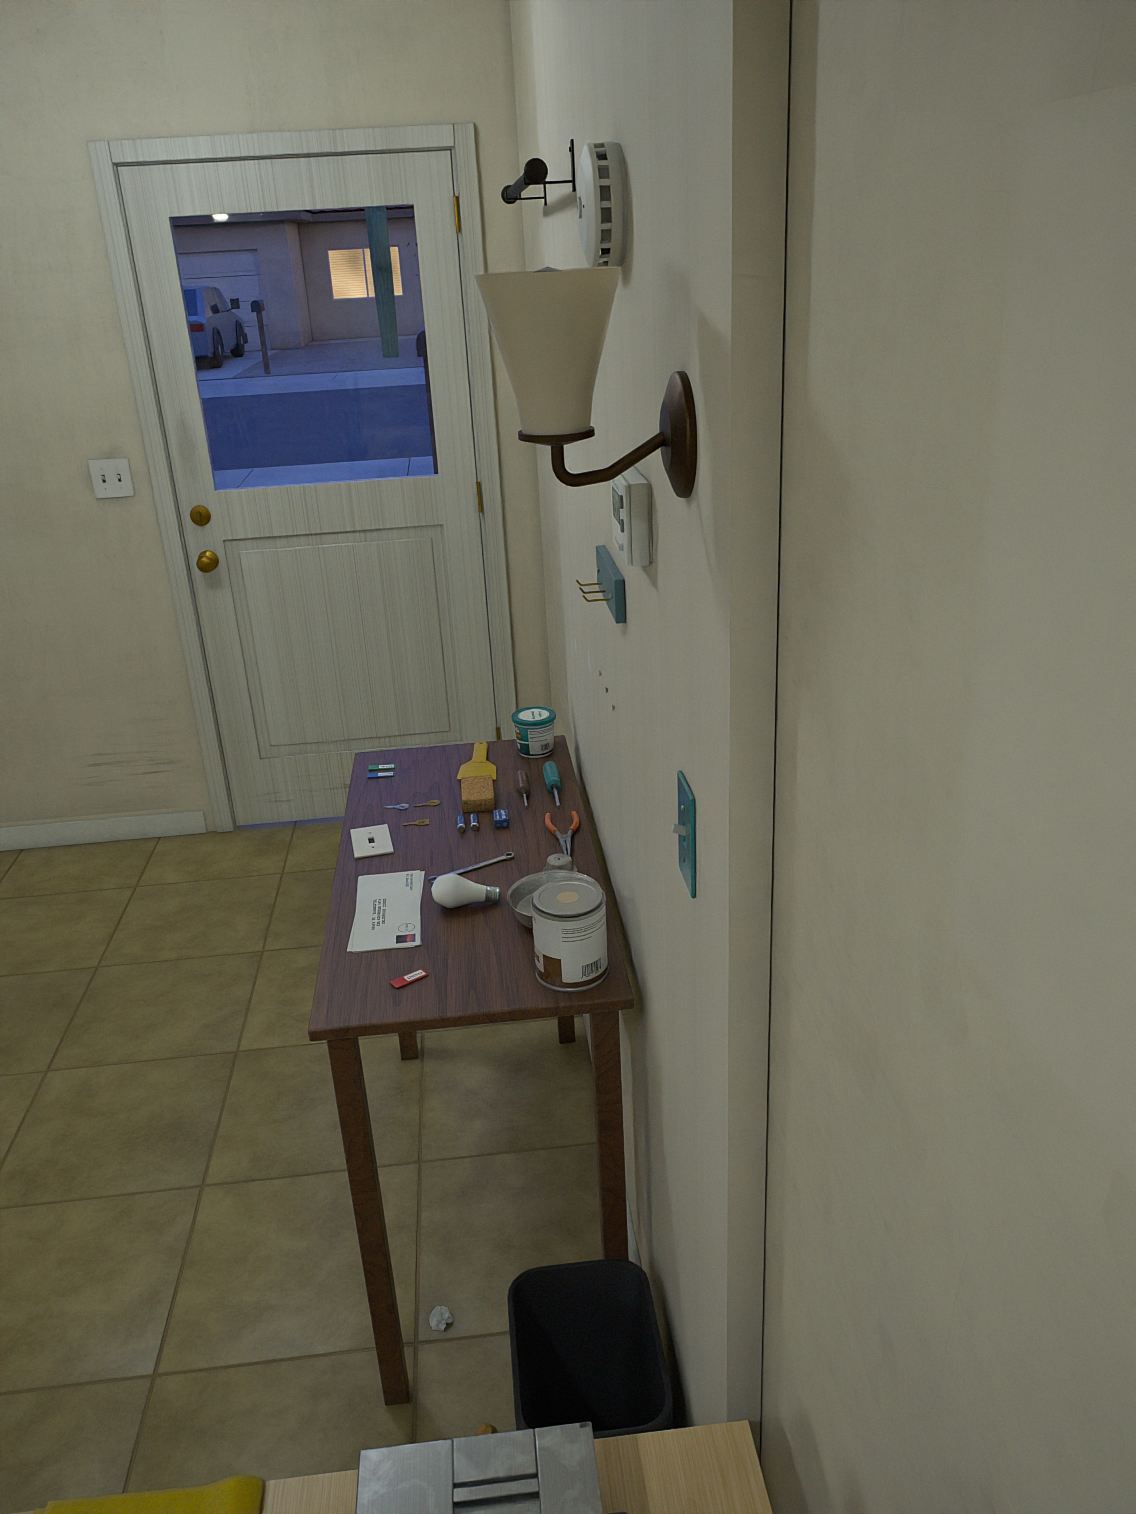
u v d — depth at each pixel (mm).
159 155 3190
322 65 3159
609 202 1248
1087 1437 527
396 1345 1905
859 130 668
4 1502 1838
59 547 3583
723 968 1082
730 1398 1276
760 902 1034
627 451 1407
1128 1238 476
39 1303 2192
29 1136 2621
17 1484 1864
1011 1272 594
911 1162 731
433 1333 2085
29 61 3091
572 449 2071
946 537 596
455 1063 2780
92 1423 1956
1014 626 530
